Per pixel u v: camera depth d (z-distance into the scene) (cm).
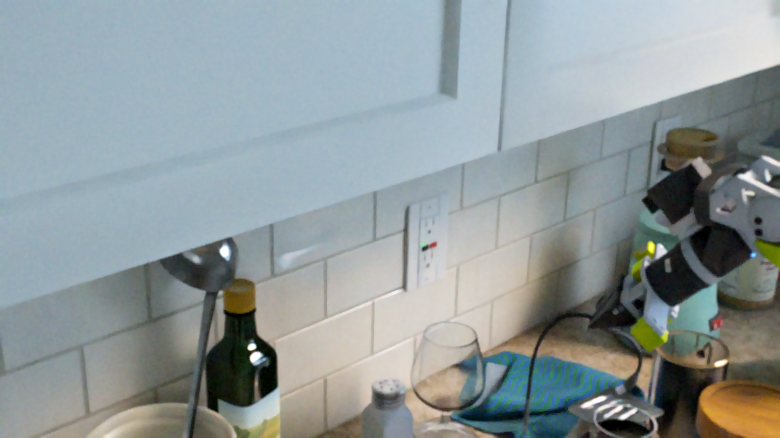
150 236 59.1
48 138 53.7
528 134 81.7
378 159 70.5
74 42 53.2
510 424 126.8
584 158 146.9
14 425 93.7
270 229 108.9
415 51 71.1
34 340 92.6
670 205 106.9
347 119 68.0
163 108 58.1
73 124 54.5
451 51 73.2
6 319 90.0
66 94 53.7
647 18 90.4
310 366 119.2
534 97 80.8
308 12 63.4
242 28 60.3
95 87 54.8
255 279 109.3
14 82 51.5
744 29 101.7
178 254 100.9
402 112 70.9
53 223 54.5
